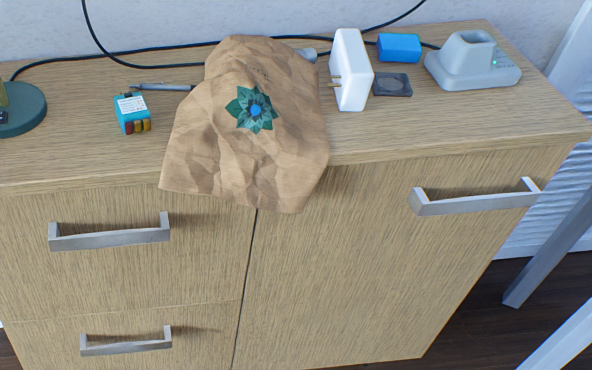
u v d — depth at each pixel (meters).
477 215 0.852
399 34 0.851
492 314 1.454
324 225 0.839
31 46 0.900
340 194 0.788
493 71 0.778
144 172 0.712
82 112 0.800
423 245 0.901
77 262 0.857
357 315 1.059
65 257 0.845
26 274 0.870
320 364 1.212
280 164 0.714
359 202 0.805
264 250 0.875
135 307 0.971
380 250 0.901
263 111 0.719
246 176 0.714
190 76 0.847
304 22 0.908
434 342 1.408
